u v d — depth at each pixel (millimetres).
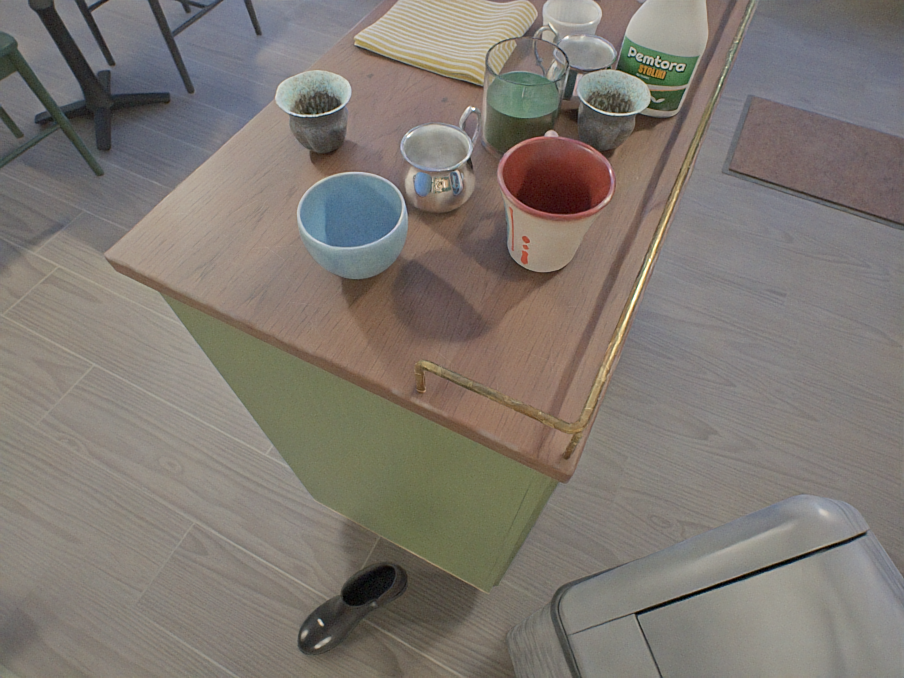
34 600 1152
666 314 1570
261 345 527
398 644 1122
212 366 1453
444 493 646
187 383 1426
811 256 1696
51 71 2120
